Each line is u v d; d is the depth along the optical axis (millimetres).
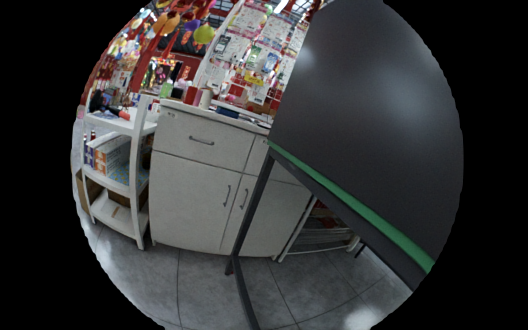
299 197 851
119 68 4447
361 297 686
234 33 971
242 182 720
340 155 253
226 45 930
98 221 488
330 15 350
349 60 263
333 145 274
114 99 3965
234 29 958
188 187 648
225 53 1016
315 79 380
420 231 94
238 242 680
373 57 200
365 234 180
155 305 312
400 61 143
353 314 517
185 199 659
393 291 645
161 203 626
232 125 644
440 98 81
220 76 1066
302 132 384
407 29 89
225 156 659
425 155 113
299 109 426
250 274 816
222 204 724
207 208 707
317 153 312
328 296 726
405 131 145
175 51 5646
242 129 646
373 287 783
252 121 841
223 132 626
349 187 219
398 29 118
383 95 183
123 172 601
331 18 343
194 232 726
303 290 770
